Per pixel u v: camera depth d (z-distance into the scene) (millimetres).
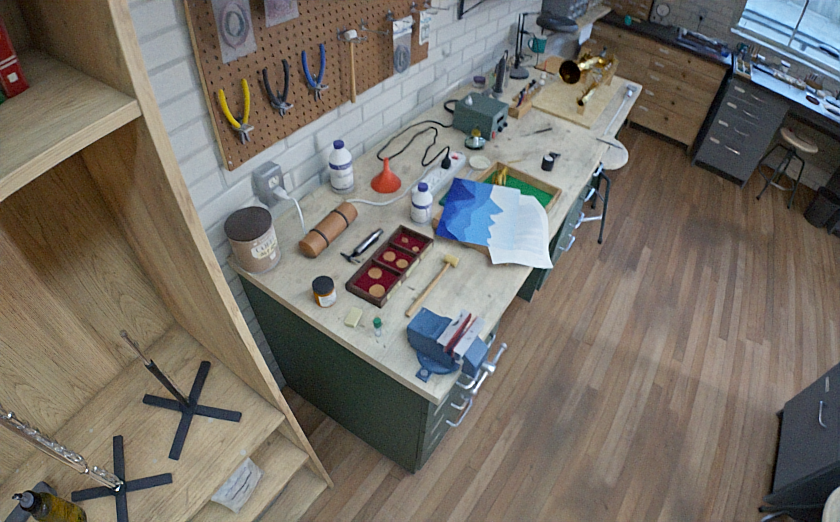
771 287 2355
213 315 712
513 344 2021
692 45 2816
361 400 1305
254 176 1134
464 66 1907
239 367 886
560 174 1527
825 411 1346
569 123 1795
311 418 1709
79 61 411
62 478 742
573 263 2402
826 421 1307
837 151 2903
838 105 2457
